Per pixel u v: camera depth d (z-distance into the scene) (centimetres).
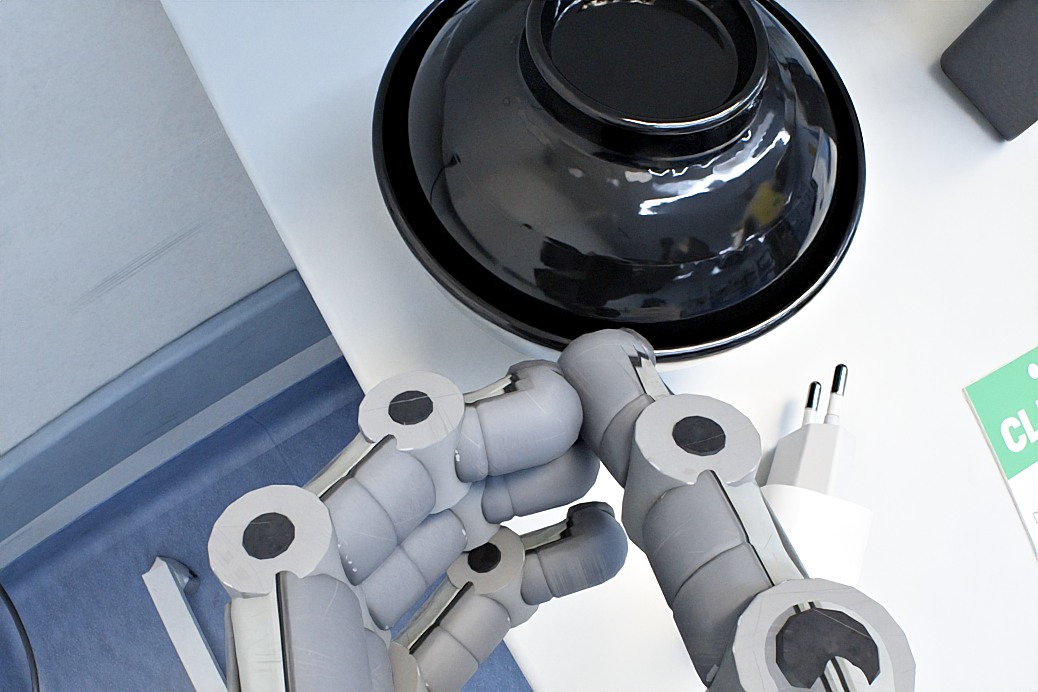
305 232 23.1
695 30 13.6
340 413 113.8
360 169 23.4
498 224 14.4
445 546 12.9
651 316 15.0
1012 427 22.6
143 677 109.0
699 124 12.5
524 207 14.1
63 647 109.2
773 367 22.9
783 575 9.5
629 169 13.5
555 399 11.4
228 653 9.7
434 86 14.7
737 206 13.9
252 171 23.4
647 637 21.9
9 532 85.5
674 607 10.0
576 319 15.2
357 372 22.8
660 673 21.8
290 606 9.1
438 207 15.1
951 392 22.9
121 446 84.0
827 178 14.9
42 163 42.5
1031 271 23.4
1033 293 23.3
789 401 22.8
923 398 22.8
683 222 13.9
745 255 14.4
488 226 14.6
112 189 49.1
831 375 22.9
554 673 21.8
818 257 16.2
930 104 24.1
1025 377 22.8
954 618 22.1
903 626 22.1
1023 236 23.6
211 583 110.8
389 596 12.3
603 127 12.8
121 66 39.4
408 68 16.4
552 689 21.7
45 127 39.9
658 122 12.5
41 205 45.8
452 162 14.5
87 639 109.4
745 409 22.7
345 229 23.1
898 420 22.8
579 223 14.0
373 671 11.4
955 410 22.8
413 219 16.2
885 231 23.4
